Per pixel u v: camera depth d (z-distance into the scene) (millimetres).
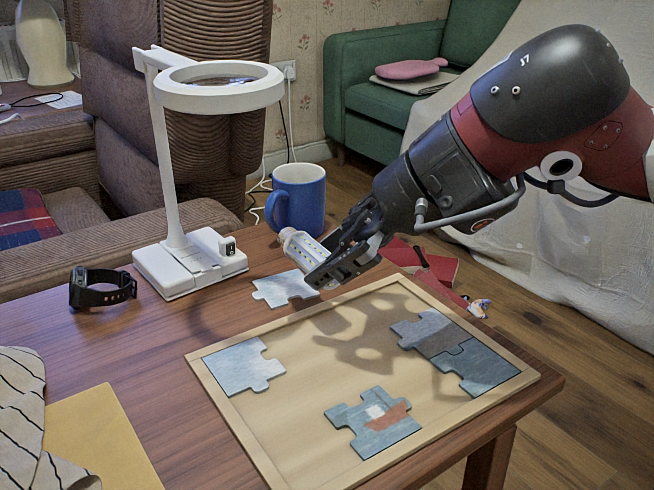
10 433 531
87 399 573
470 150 484
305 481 488
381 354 628
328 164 2740
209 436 534
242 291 738
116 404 568
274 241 851
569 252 1686
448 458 517
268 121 2537
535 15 2135
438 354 623
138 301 720
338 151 2681
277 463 504
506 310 1731
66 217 1241
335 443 523
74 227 1201
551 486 1200
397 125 2178
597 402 1405
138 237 873
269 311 701
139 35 976
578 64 429
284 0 2346
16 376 591
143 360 625
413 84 2282
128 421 549
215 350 627
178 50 849
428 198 522
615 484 1203
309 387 584
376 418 543
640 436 1314
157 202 1062
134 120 1063
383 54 2481
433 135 509
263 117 1012
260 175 2607
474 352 625
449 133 495
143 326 676
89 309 705
